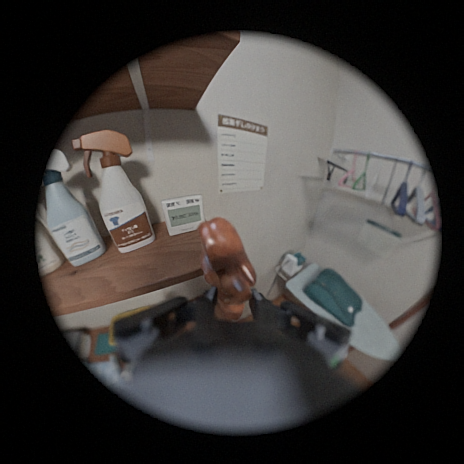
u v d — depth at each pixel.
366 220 0.523
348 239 0.642
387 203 0.404
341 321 0.420
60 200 0.095
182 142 0.255
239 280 0.115
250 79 0.230
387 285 0.440
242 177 0.391
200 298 0.092
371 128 0.346
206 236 0.099
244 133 0.317
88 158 0.103
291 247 0.845
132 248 0.196
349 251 0.648
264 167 0.415
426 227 0.249
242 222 0.489
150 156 0.229
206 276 0.133
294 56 0.213
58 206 0.094
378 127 0.315
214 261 0.105
